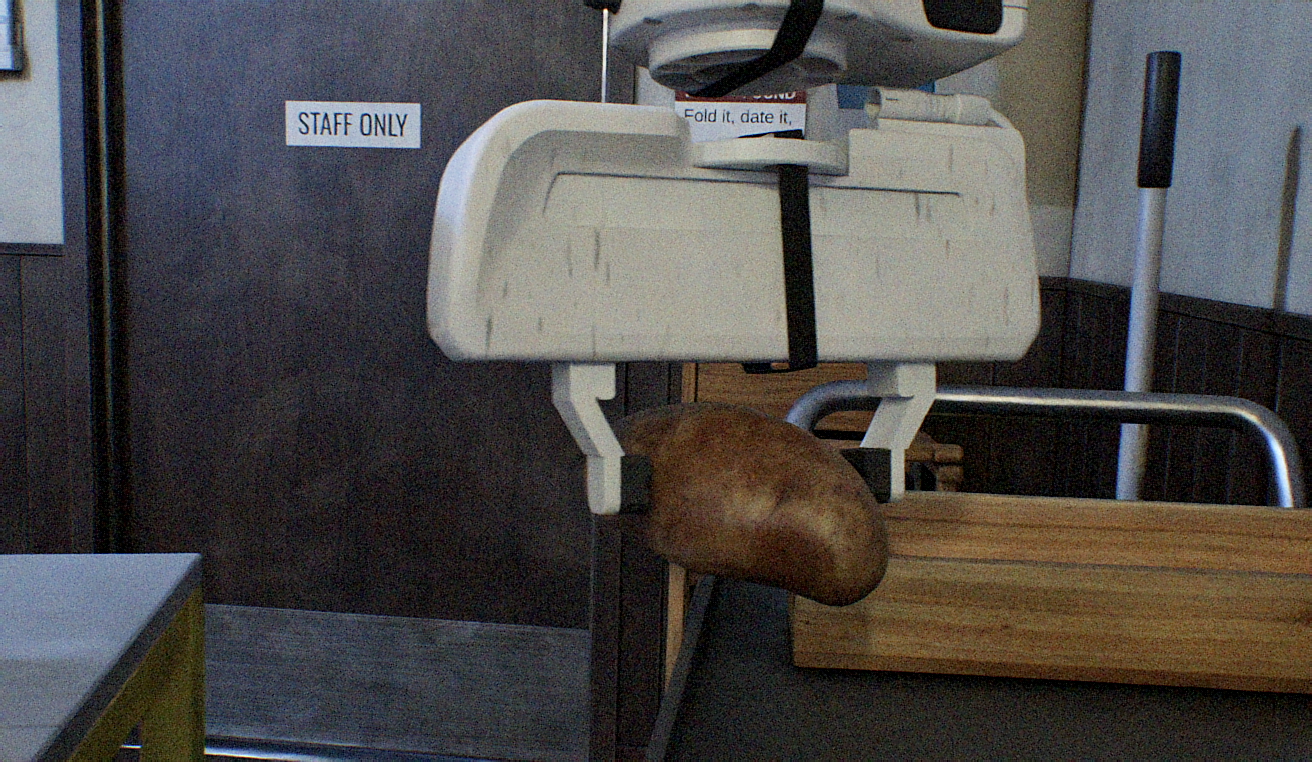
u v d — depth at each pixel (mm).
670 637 1695
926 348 411
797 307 391
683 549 400
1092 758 463
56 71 2195
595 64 2139
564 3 2133
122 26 2233
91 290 2233
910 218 411
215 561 2334
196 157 2245
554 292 368
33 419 2278
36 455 2286
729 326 387
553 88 2152
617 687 2196
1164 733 489
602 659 2191
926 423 2081
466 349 363
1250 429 847
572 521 2241
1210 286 1306
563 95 2152
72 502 2280
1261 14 1191
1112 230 1744
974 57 419
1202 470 1302
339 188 2220
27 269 2245
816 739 473
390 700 2323
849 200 404
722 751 459
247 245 2253
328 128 2209
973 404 868
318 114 2208
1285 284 1100
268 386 2281
